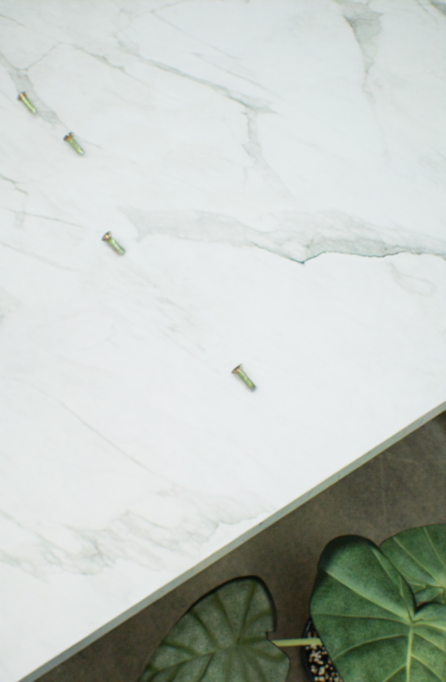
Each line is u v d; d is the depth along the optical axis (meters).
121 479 0.415
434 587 0.819
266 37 0.522
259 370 0.437
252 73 0.511
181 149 0.491
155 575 0.397
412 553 0.842
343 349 0.440
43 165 0.488
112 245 0.462
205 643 0.812
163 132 0.496
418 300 0.450
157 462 0.419
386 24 0.524
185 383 0.434
